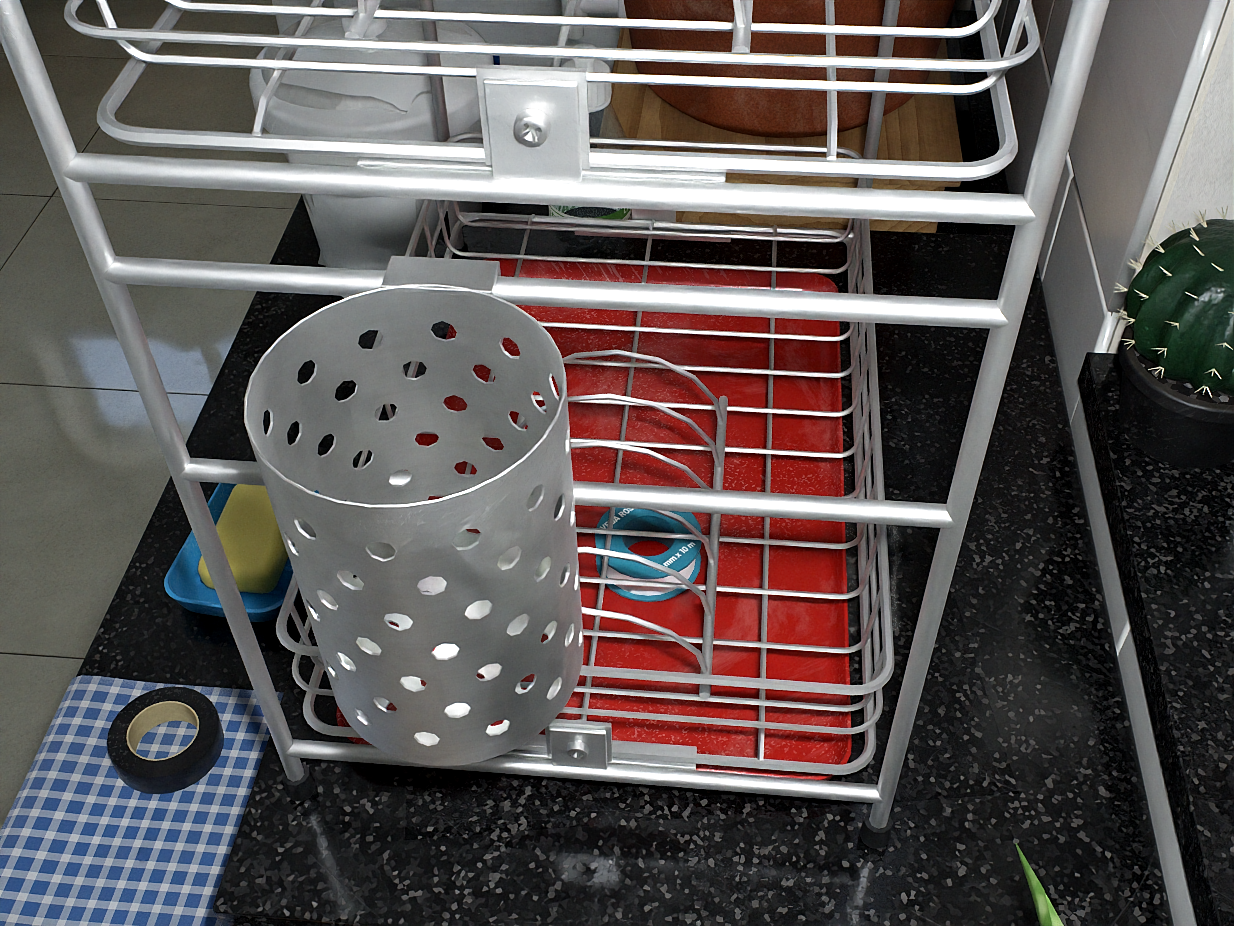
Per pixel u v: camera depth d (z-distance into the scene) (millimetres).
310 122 898
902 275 859
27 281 2541
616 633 594
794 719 620
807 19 882
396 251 992
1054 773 601
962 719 622
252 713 783
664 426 759
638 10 954
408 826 587
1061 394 778
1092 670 640
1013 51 340
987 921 553
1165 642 593
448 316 376
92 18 3275
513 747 405
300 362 365
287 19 1363
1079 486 726
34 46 333
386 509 313
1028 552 693
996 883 565
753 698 628
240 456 934
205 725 755
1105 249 721
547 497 342
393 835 584
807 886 565
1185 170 644
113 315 393
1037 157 326
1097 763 605
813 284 836
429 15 382
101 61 3127
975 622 661
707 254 878
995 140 1023
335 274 376
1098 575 682
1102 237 729
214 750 752
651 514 684
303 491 317
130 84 376
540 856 576
